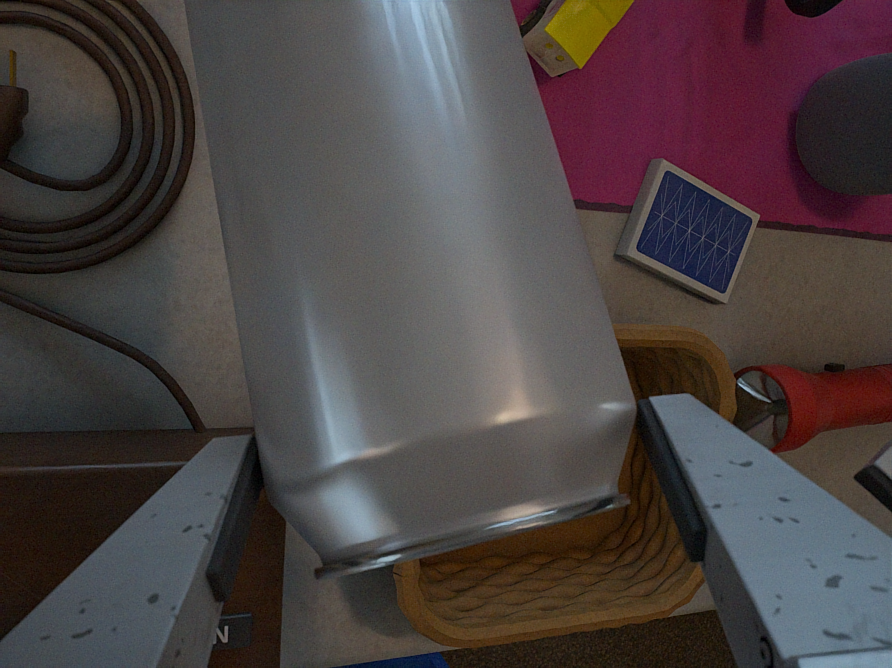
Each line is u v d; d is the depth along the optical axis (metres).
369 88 0.115
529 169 0.120
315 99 0.116
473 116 0.117
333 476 0.106
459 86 0.118
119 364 0.366
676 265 0.467
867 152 0.451
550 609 0.416
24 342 0.349
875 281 0.553
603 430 0.112
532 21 0.403
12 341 0.347
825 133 0.471
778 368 0.481
